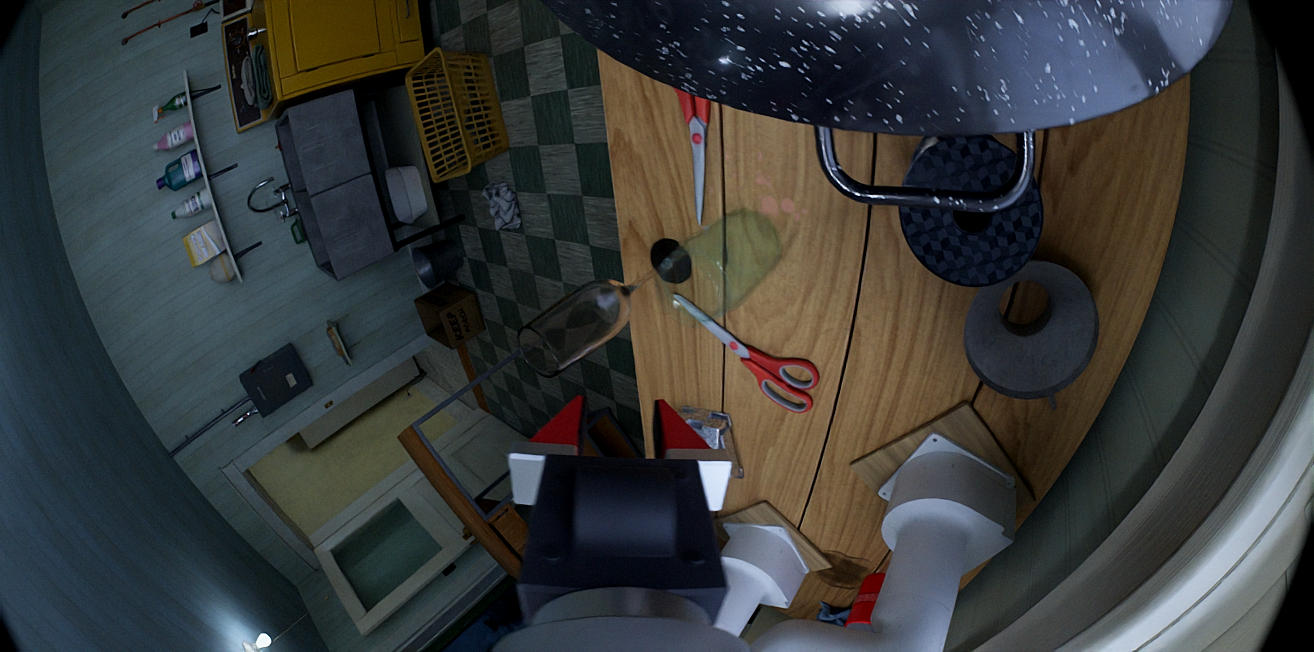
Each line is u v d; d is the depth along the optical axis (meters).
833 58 0.105
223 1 1.028
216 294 1.672
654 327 0.584
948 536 0.311
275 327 2.046
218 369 1.750
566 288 2.137
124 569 0.528
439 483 1.905
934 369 0.365
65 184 0.618
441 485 1.895
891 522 0.381
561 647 0.079
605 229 1.777
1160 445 0.151
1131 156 0.155
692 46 0.131
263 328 1.977
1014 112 0.083
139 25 0.675
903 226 0.230
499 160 1.969
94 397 0.803
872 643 0.258
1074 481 0.290
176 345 1.487
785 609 0.761
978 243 0.202
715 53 0.128
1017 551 0.367
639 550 0.121
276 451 3.620
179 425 1.534
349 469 3.430
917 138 0.281
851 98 0.113
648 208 0.491
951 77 0.088
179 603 0.756
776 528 0.617
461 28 1.658
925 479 0.363
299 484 3.234
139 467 1.018
